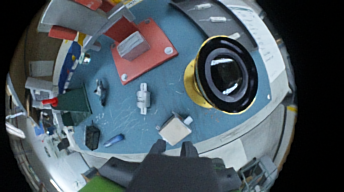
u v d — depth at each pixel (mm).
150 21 145
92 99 278
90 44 84
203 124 155
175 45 150
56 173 1245
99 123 282
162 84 176
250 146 608
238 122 120
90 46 87
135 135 223
